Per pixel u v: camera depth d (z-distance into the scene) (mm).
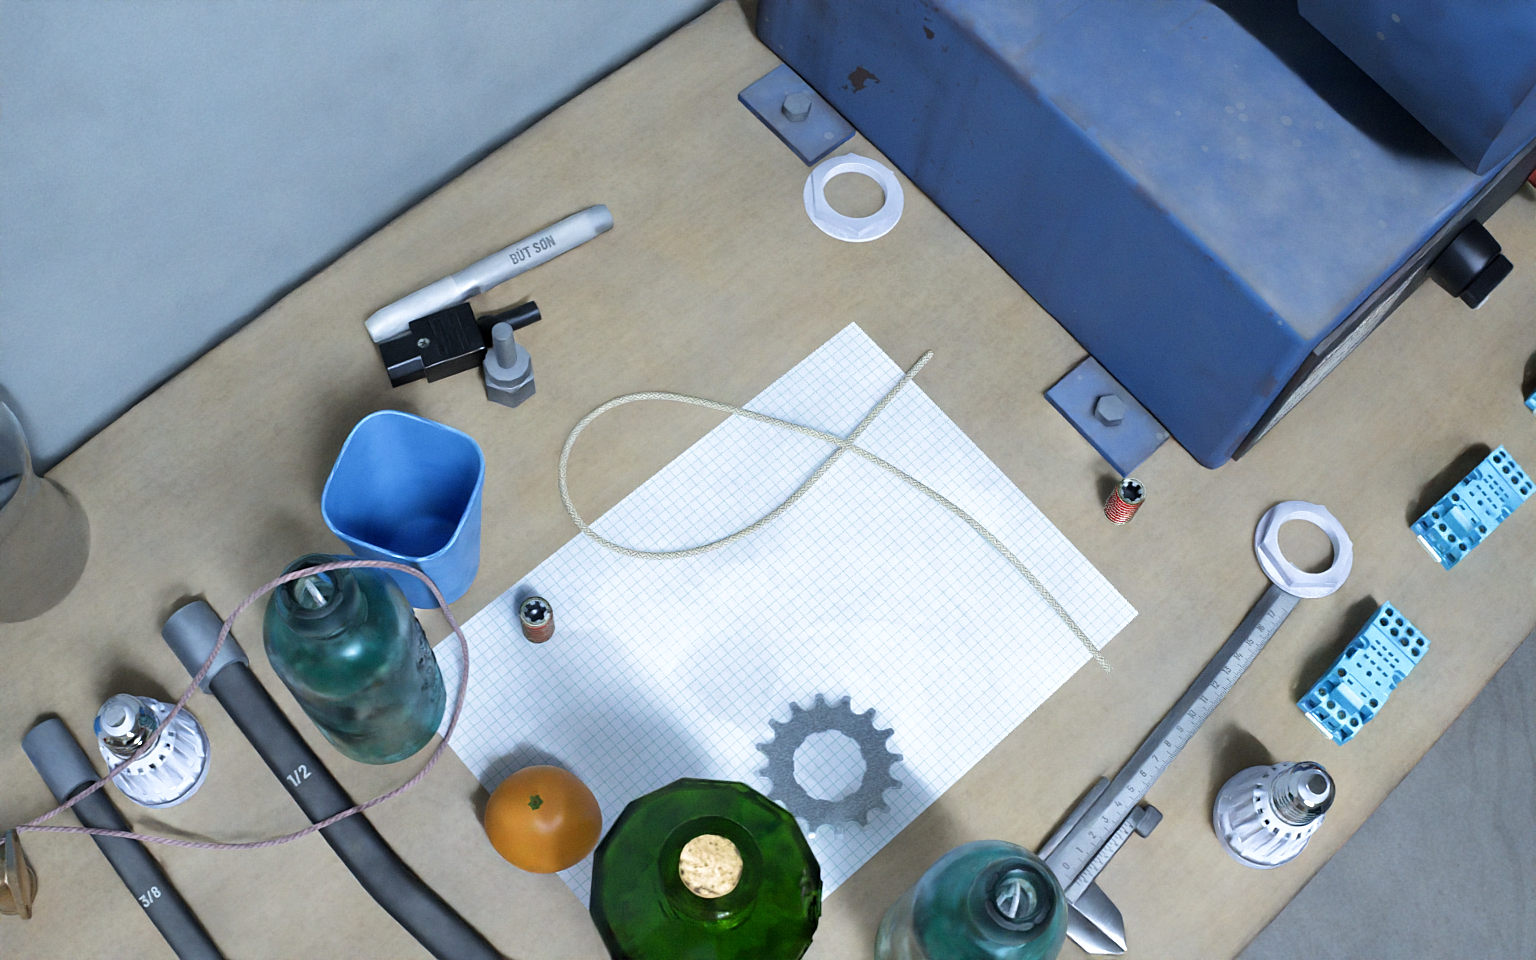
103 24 635
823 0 848
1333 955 1533
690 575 812
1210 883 770
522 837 713
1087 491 842
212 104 727
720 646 799
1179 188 737
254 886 741
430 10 793
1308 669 814
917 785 780
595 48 931
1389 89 700
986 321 876
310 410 832
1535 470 865
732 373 855
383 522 790
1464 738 1624
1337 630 822
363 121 825
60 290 745
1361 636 797
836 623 807
